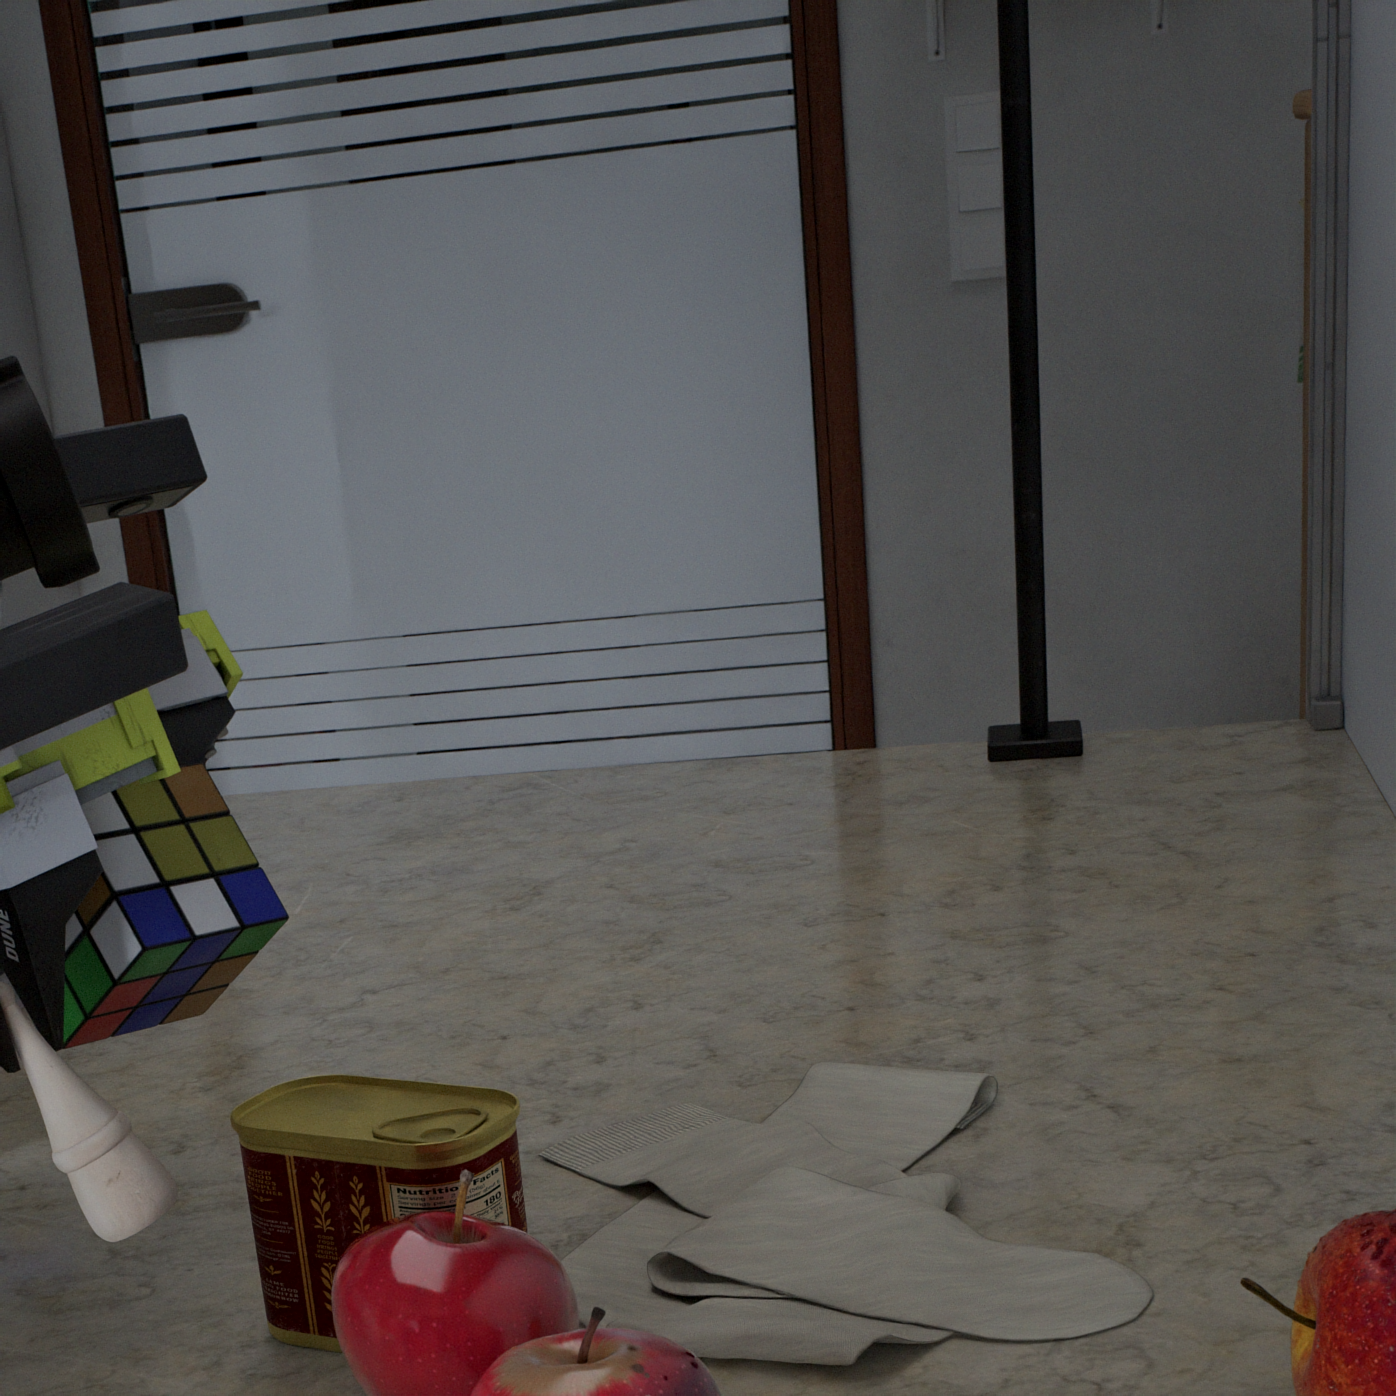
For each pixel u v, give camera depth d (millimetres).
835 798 1605
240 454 3587
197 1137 1141
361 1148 858
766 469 3474
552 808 1669
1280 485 3356
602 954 1337
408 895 1500
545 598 3597
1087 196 3254
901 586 3494
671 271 3390
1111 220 3260
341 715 3717
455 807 1705
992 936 1288
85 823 896
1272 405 3317
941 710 3553
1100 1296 871
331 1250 885
